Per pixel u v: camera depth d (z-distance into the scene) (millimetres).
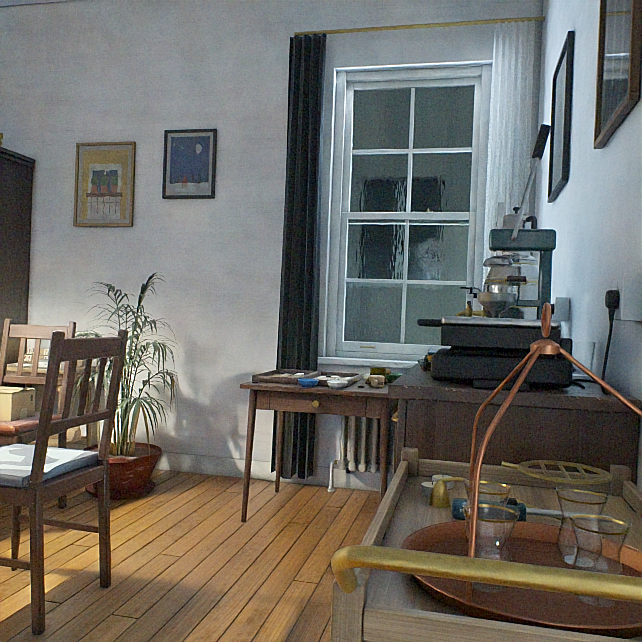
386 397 2876
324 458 3770
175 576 2401
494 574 493
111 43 4090
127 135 4063
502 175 3439
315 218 3666
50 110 4189
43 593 1951
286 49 3827
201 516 3118
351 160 3885
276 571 2485
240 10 3893
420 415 1317
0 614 2055
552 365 1330
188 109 3969
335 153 3819
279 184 3835
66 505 3173
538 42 3503
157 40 4017
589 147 1890
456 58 3602
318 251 3654
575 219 2094
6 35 4266
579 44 2159
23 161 4104
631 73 1324
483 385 1298
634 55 1323
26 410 2946
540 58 3500
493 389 1295
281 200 3832
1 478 1956
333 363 3708
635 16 1323
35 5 4216
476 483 628
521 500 1072
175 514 3131
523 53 3520
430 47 3635
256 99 3869
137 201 4047
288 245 3691
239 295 3891
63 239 4166
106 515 2276
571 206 2191
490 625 562
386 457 2910
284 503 3384
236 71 3898
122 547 2672
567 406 1234
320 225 3656
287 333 3710
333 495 3572
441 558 506
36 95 4213
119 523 2969
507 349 1406
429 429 1313
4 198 3968
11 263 4051
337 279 3815
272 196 3845
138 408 3262
